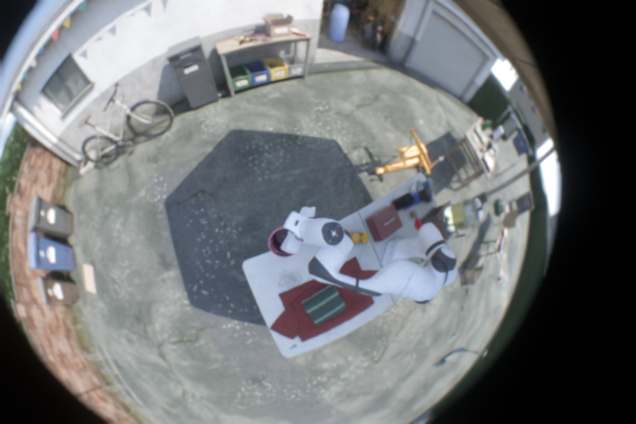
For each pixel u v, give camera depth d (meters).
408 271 0.315
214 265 1.524
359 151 1.942
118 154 2.035
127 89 1.766
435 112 2.267
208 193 1.826
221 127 2.180
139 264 1.506
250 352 1.125
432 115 2.225
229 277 1.474
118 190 1.905
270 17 1.660
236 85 2.367
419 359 0.691
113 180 1.979
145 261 1.524
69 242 1.543
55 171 1.729
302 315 0.728
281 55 2.409
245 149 2.020
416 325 0.998
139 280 1.425
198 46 1.468
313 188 1.790
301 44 2.288
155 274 1.469
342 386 0.790
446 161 1.824
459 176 1.514
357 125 2.104
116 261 1.499
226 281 1.458
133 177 1.970
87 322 0.958
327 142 2.008
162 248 1.592
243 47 1.702
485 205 1.403
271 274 0.841
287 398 0.778
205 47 1.844
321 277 0.433
